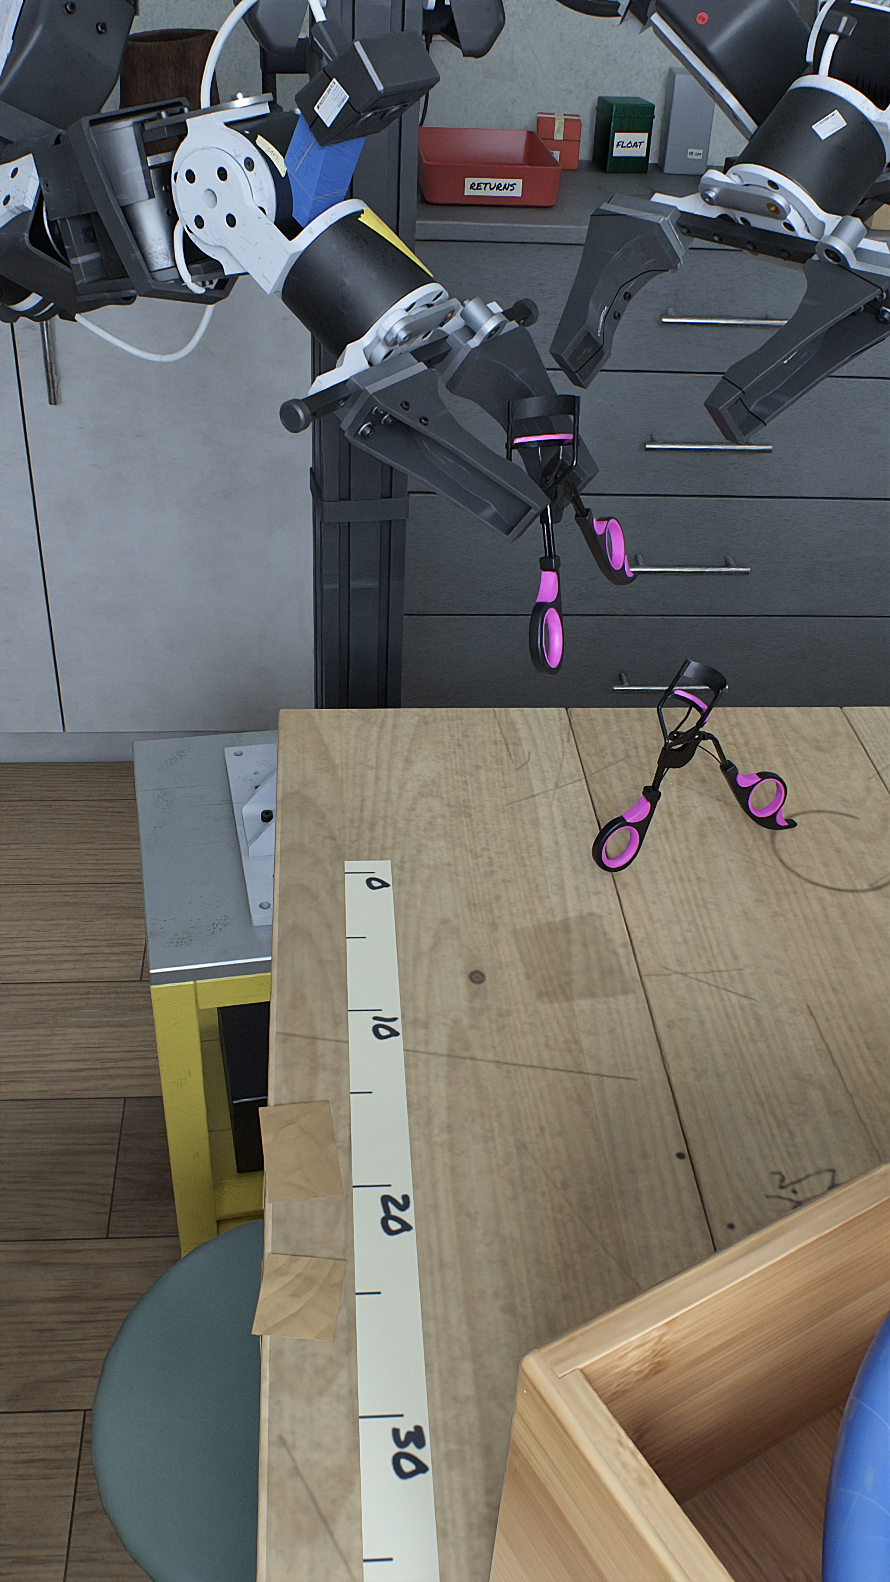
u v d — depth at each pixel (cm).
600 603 196.8
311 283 59.5
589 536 64.4
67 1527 116.9
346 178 60.2
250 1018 132.7
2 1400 126.0
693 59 82.3
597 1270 53.3
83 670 194.7
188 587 188.6
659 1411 34.0
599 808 77.9
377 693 110.0
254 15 77.6
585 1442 28.8
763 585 197.2
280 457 178.9
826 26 60.4
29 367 169.3
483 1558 44.2
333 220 59.0
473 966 66.9
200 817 121.2
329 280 59.1
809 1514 38.6
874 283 55.5
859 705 210.7
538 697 205.1
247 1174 130.2
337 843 74.2
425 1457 46.8
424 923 69.3
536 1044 62.9
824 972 67.8
